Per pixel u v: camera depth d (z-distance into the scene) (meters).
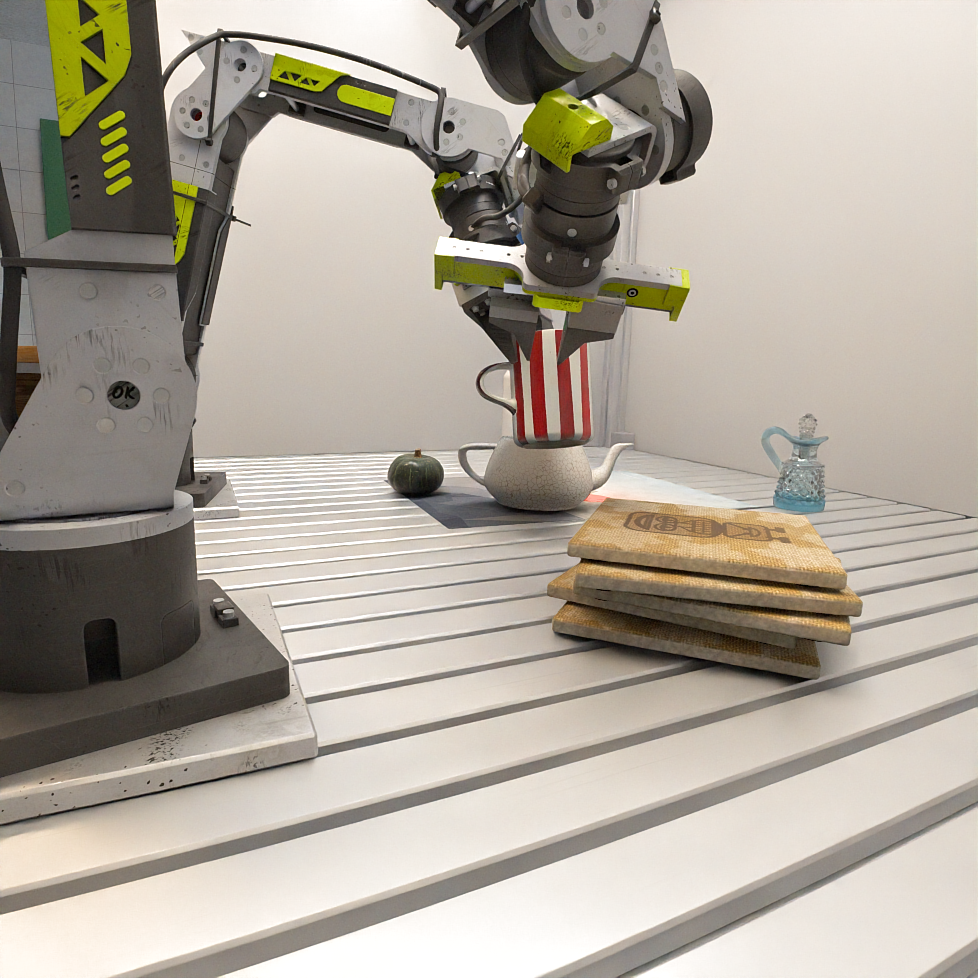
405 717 0.291
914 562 0.568
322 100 0.598
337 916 0.186
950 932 0.181
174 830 0.215
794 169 0.976
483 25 0.341
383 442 1.212
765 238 1.034
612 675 0.338
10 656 0.245
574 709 0.303
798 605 0.327
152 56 0.241
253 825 0.219
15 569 0.239
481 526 0.655
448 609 0.435
